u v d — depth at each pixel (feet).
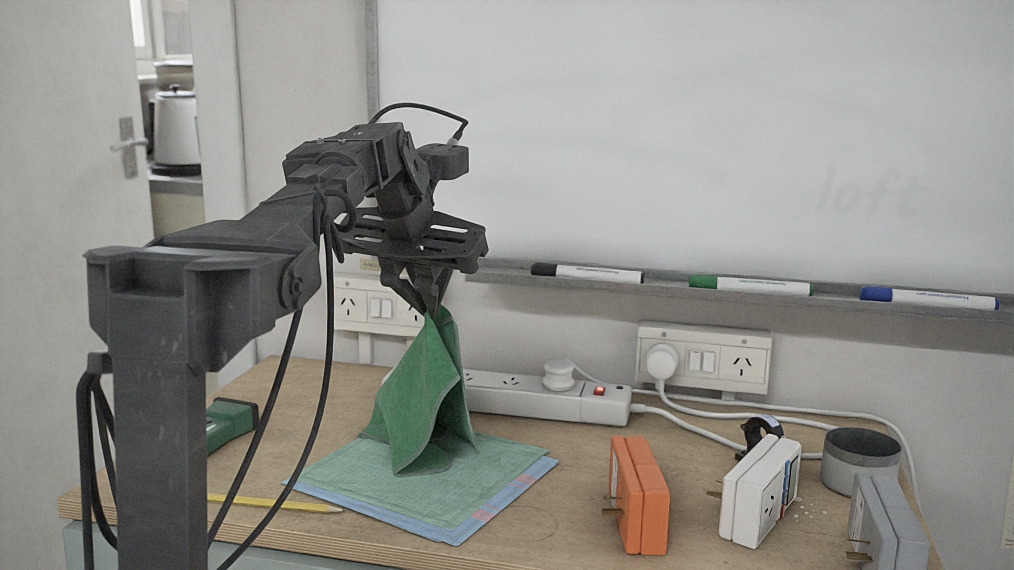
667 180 3.566
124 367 1.514
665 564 2.573
